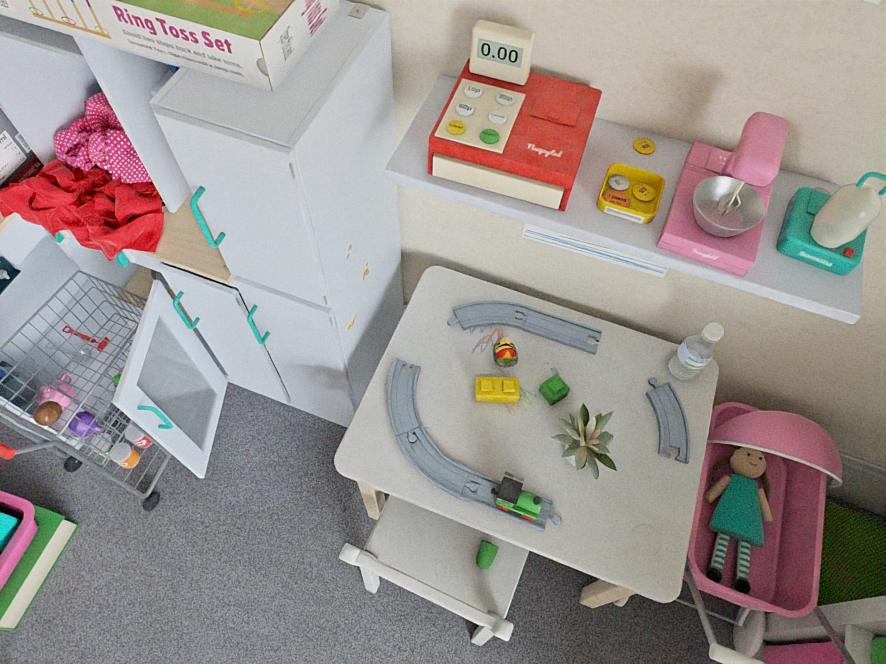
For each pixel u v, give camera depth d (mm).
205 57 743
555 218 779
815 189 810
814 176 826
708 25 715
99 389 1561
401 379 1136
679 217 746
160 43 752
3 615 1279
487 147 746
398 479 1052
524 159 742
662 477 1065
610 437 1001
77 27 784
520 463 1071
